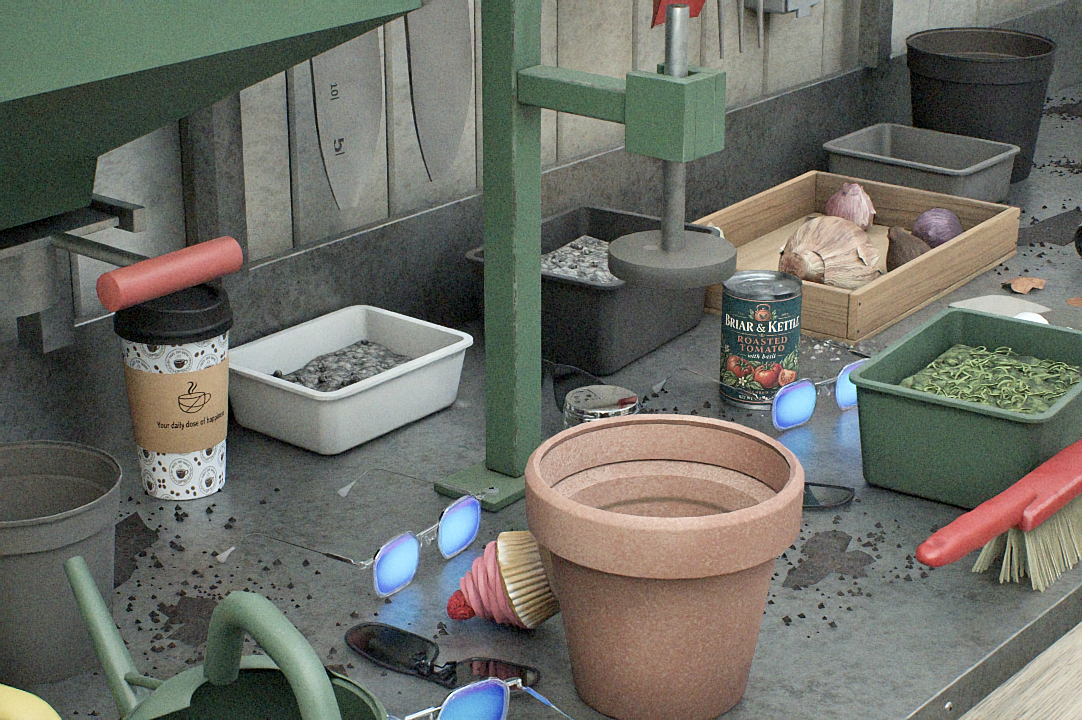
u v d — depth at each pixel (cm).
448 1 179.5
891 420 161.1
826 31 244.2
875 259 199.2
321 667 97.3
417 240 191.8
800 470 130.0
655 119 144.9
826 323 194.6
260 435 174.2
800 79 242.1
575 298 184.3
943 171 227.1
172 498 162.1
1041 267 215.4
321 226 186.9
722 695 131.2
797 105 236.2
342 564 152.0
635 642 128.0
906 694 134.8
